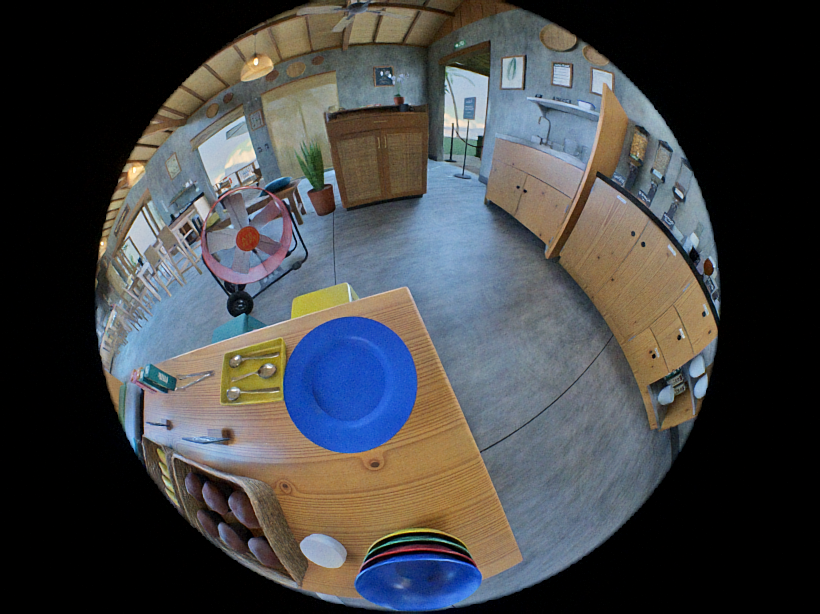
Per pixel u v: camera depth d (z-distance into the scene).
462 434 0.195
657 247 0.296
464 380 0.737
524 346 0.811
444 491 0.145
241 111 1.156
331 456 0.175
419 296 1.029
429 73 1.793
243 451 0.148
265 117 1.584
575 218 0.911
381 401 0.201
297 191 1.586
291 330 0.298
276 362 0.254
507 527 0.085
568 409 0.570
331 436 0.163
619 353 0.669
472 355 0.807
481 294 1.026
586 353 0.730
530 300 0.987
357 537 0.091
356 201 1.637
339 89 1.778
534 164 0.983
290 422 0.199
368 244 1.349
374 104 2.283
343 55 1.092
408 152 1.384
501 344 0.830
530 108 0.941
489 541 0.073
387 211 1.691
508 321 0.907
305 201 2.144
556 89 0.499
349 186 1.491
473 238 1.375
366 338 0.245
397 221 1.553
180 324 0.896
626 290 0.590
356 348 0.247
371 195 1.645
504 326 0.890
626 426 0.355
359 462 0.173
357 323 0.258
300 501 0.119
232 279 0.857
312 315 0.318
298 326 0.303
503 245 1.326
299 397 0.191
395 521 0.116
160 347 0.683
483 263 1.190
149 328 0.794
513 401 0.653
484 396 0.685
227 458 0.127
